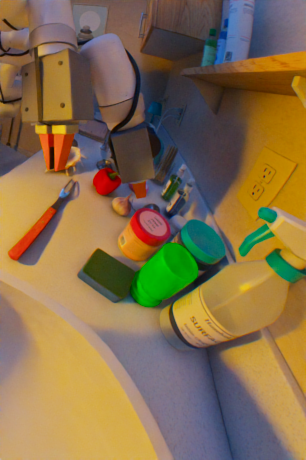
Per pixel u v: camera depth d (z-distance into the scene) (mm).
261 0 131
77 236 293
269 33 122
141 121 216
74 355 54
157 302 114
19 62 619
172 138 676
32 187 442
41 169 528
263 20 134
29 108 243
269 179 89
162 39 606
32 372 57
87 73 218
